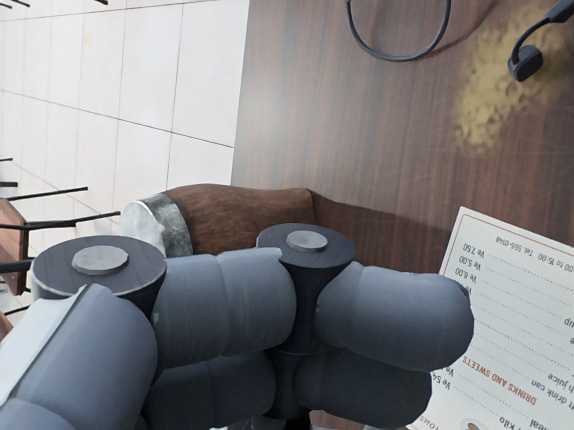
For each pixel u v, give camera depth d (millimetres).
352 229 523
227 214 483
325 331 58
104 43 2690
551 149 380
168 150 2254
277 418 71
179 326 51
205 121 2035
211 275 54
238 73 1867
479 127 420
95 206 2862
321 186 553
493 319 416
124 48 2524
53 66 3257
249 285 55
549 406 386
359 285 57
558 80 374
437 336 54
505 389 411
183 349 52
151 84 2341
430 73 451
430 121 453
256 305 55
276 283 56
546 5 378
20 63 3754
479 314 424
